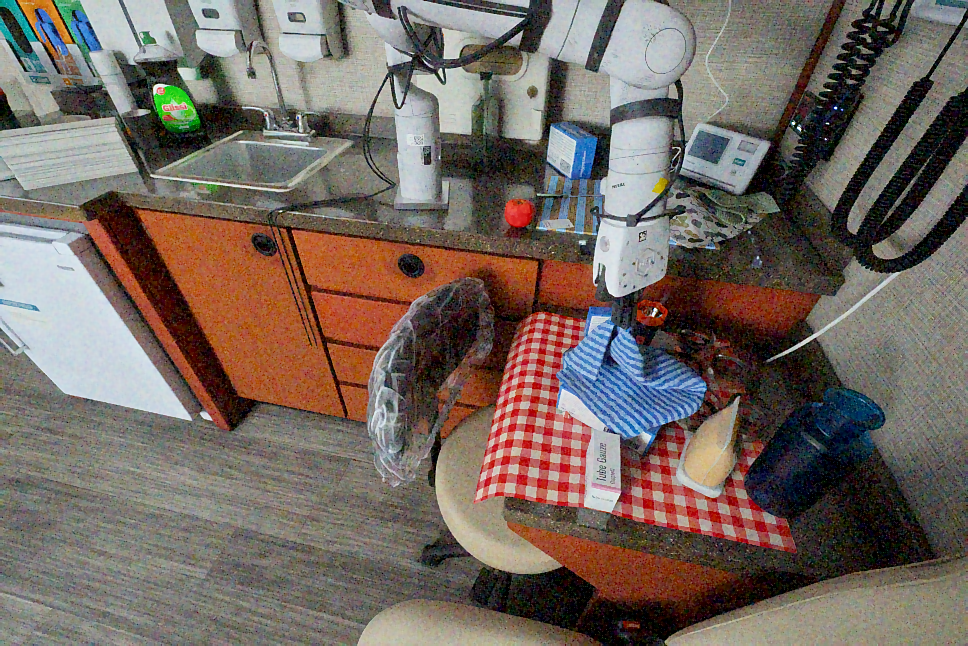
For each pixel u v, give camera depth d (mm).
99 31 1208
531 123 1102
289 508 1365
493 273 945
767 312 883
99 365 1371
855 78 641
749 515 620
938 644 318
